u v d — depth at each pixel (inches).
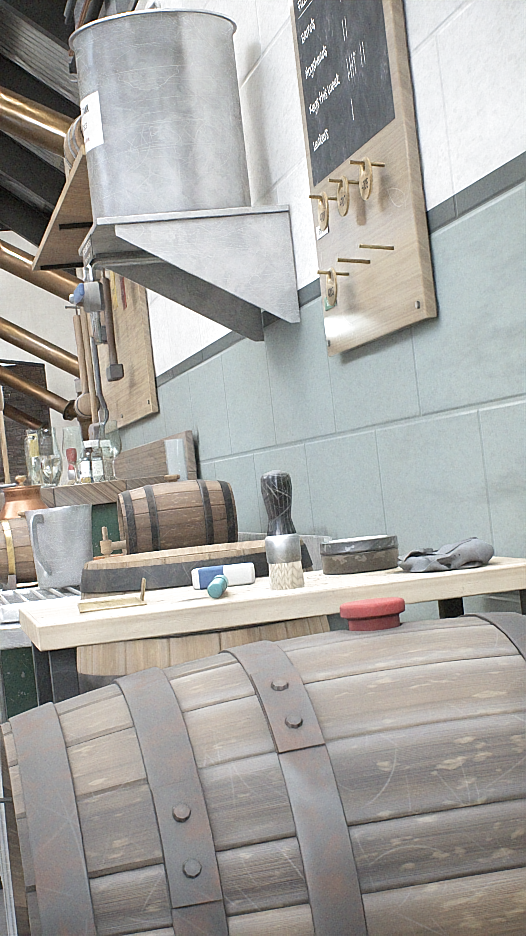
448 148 75.74
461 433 78.22
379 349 90.33
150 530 121.24
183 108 106.50
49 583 112.68
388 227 83.62
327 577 71.12
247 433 128.95
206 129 107.13
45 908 41.13
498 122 69.24
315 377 105.31
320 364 103.67
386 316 85.64
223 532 122.51
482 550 67.48
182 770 42.96
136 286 175.04
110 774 43.32
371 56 83.29
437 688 45.17
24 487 139.30
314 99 95.15
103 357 211.69
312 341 105.08
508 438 72.07
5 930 127.30
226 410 136.61
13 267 623.27
